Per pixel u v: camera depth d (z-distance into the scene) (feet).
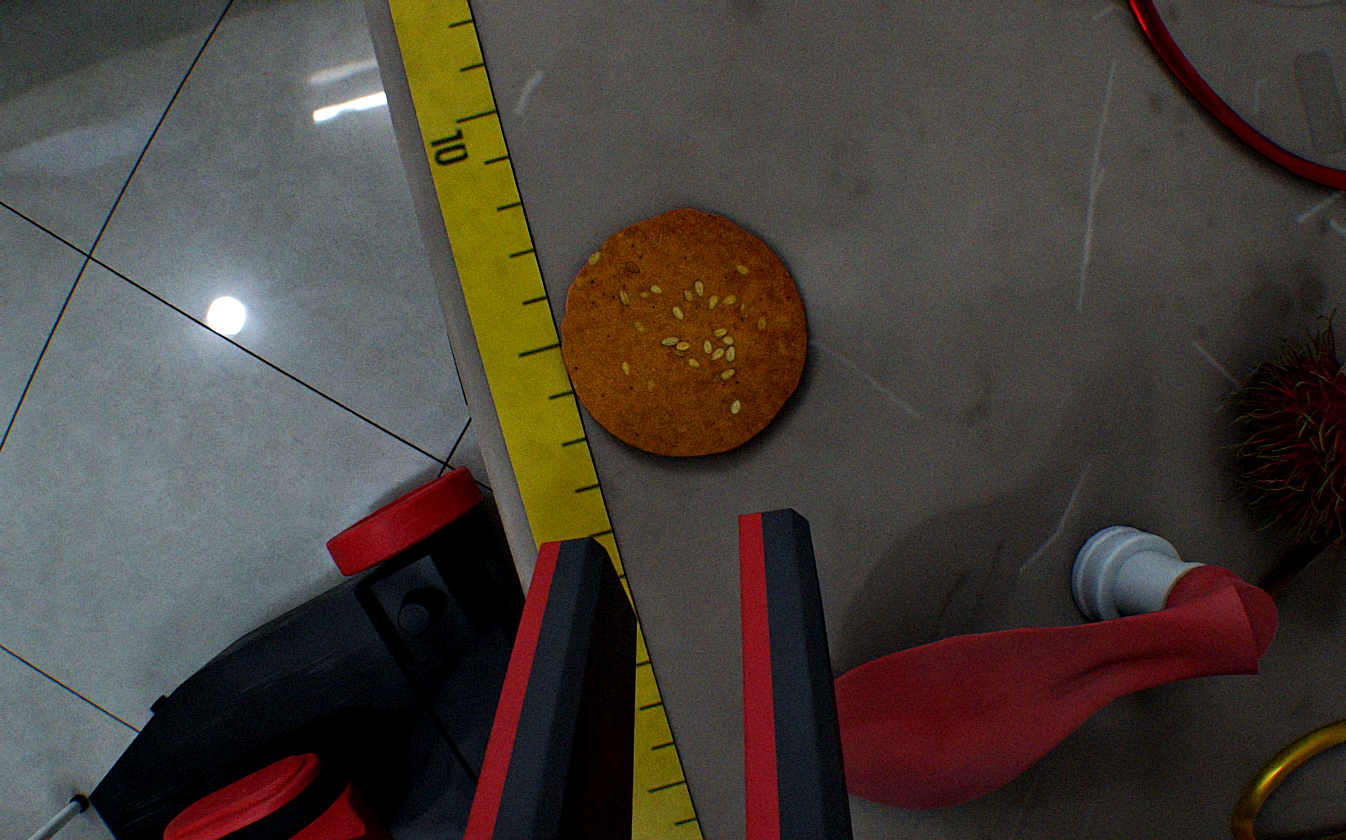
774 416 0.524
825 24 0.520
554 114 0.511
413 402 3.418
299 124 3.305
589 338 0.511
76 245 3.259
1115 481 0.556
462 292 0.514
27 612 3.341
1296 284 0.558
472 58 0.502
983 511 0.549
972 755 0.488
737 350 0.517
